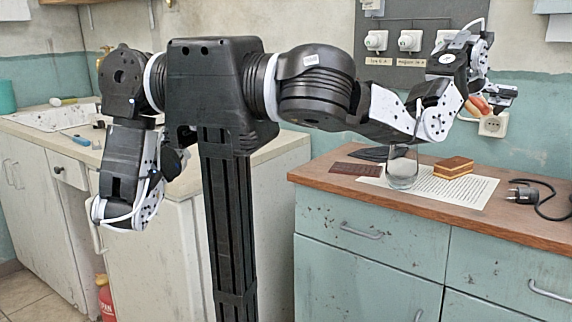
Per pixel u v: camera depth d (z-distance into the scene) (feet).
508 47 3.178
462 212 2.653
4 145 5.601
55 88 6.962
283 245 4.618
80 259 5.351
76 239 5.251
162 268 3.828
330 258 3.479
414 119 1.990
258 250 4.230
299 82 1.647
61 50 6.921
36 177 5.167
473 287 2.738
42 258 6.033
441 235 2.774
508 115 3.263
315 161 3.695
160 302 4.066
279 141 4.352
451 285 2.837
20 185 5.685
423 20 3.472
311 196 3.408
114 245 4.359
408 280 3.048
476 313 2.780
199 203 3.525
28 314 5.937
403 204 2.833
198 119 1.828
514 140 3.344
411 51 3.613
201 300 3.797
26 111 6.224
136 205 2.075
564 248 2.276
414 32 3.486
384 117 1.866
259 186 4.027
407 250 2.977
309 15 4.203
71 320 5.799
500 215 2.602
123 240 4.183
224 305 2.311
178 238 3.486
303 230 3.583
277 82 1.765
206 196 2.088
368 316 3.402
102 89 2.017
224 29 5.005
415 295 3.048
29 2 6.390
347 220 3.244
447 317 2.931
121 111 1.974
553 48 3.000
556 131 3.141
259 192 4.047
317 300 3.733
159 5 5.637
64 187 4.990
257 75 1.707
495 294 2.656
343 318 3.592
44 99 6.852
